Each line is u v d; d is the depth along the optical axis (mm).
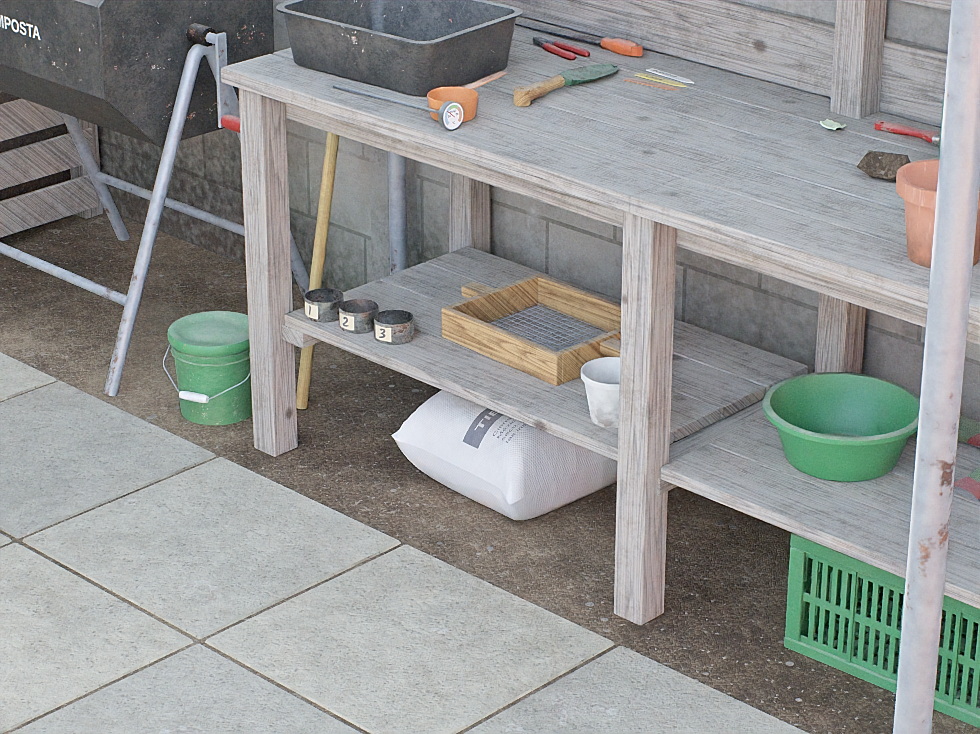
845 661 4415
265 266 5053
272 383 5161
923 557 2593
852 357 4850
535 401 4723
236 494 5061
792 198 4221
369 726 4248
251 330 5153
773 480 4412
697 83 4827
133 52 5341
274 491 5074
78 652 4476
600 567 4784
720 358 4912
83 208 6524
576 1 5139
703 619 4598
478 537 4899
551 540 4887
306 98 4763
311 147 5928
